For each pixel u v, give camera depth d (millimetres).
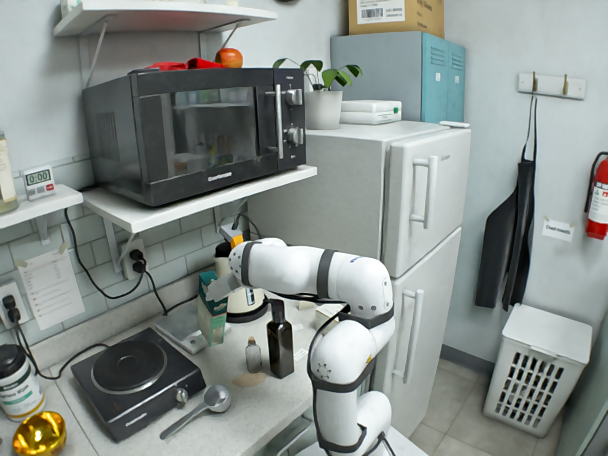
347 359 526
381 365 1126
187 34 1025
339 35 1549
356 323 576
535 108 1403
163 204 759
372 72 1435
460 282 2001
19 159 764
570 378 1356
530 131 1503
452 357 2172
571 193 1453
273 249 637
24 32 685
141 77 605
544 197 1551
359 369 537
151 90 627
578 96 1286
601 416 1000
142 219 676
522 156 1523
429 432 1700
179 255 1216
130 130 671
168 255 1183
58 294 920
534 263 1674
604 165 1237
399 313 1061
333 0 1462
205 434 740
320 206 1096
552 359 1398
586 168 1371
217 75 725
